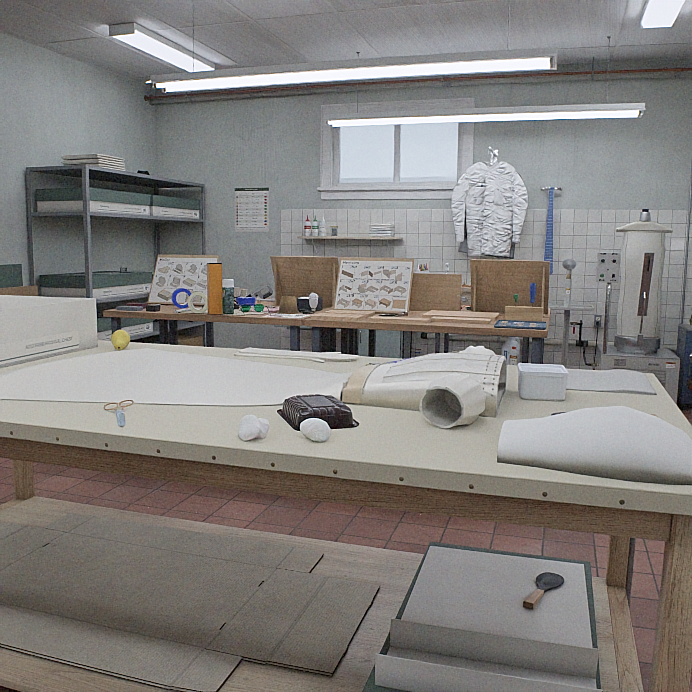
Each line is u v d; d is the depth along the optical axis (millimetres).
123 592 2015
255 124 6501
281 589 2053
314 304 3864
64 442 1394
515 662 1529
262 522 3072
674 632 1118
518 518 1182
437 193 6069
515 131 5817
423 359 1669
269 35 4995
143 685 1596
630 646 1770
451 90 5928
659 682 1135
